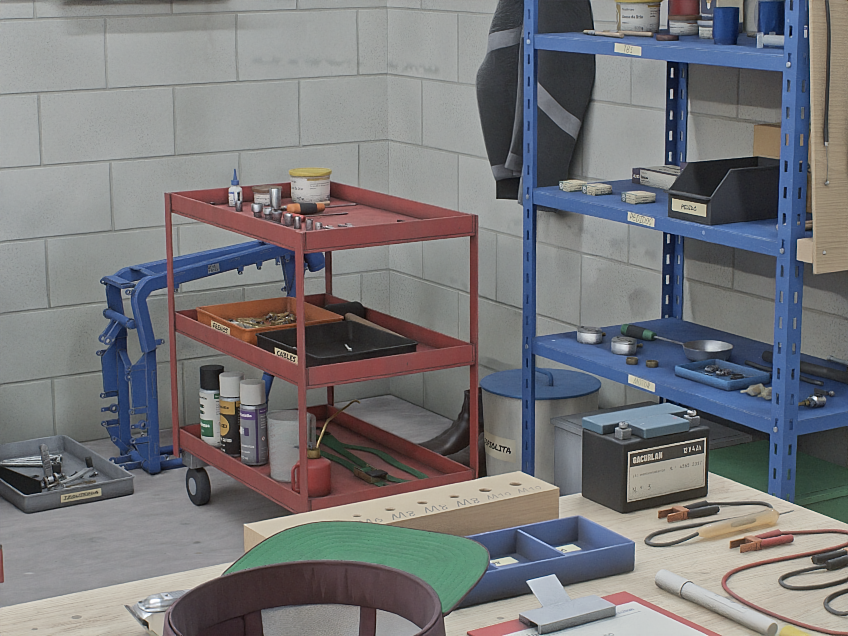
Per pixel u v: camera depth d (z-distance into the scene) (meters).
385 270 5.653
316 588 1.346
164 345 5.308
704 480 1.879
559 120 4.659
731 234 3.582
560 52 4.635
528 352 4.239
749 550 1.715
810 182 3.794
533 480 1.802
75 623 1.549
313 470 4.175
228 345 4.300
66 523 4.517
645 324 4.392
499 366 5.183
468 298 5.283
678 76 4.351
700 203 3.668
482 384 4.618
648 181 4.208
